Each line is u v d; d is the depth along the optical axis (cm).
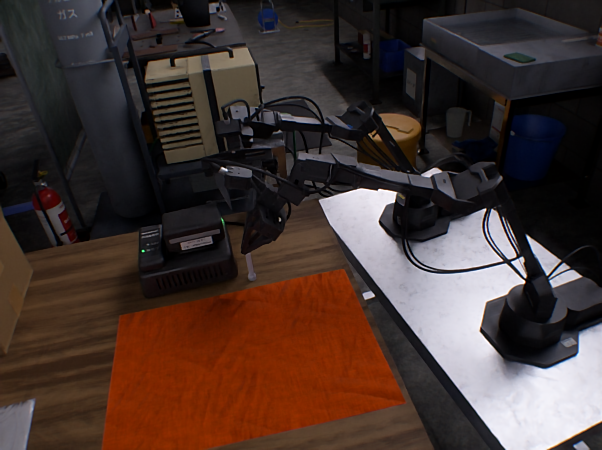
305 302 90.7
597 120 233.6
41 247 255.3
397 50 403.5
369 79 428.4
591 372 94.8
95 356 83.8
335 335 83.5
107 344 85.9
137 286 98.3
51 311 94.1
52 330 89.8
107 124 209.7
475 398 92.4
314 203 118.5
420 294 116.8
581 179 252.9
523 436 85.3
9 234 97.0
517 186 237.7
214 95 209.7
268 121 105.2
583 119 242.9
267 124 104.7
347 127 111.1
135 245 110.1
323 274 96.7
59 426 72.8
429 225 136.6
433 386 167.3
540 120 244.6
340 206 151.0
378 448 66.2
